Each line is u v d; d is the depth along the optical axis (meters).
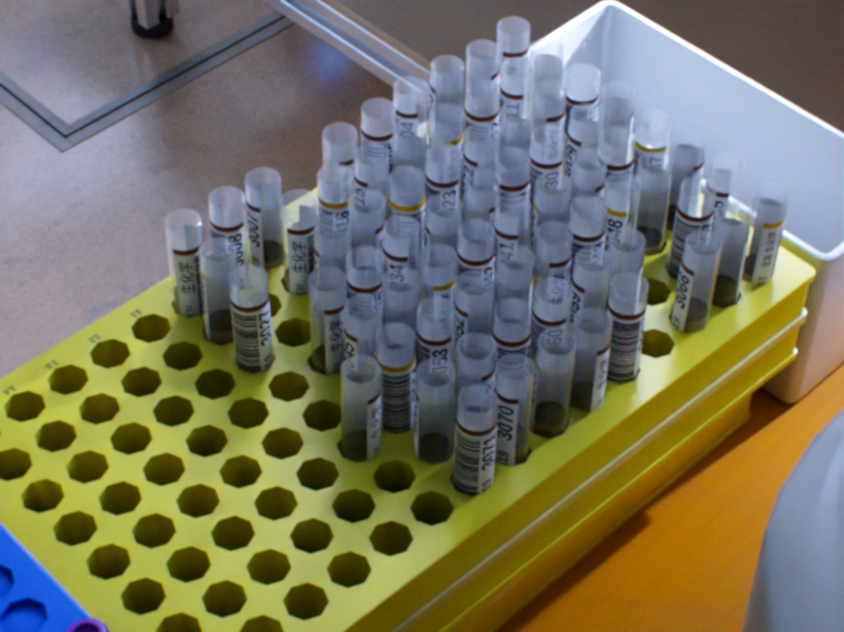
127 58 2.173
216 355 0.804
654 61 0.981
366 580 0.724
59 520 0.744
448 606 0.764
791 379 0.920
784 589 0.553
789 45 1.821
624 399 0.789
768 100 0.934
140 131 2.085
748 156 0.965
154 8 2.165
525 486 0.757
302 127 2.092
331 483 0.775
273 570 0.745
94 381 0.793
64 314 1.892
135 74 2.153
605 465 0.797
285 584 0.723
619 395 0.791
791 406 0.936
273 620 0.713
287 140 2.077
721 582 0.862
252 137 2.080
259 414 0.794
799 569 0.553
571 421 0.780
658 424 0.813
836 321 0.909
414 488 0.755
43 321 1.885
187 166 2.046
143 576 0.725
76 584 0.722
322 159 2.056
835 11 1.859
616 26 0.989
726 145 0.973
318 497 0.752
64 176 2.033
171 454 0.767
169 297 0.828
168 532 0.752
